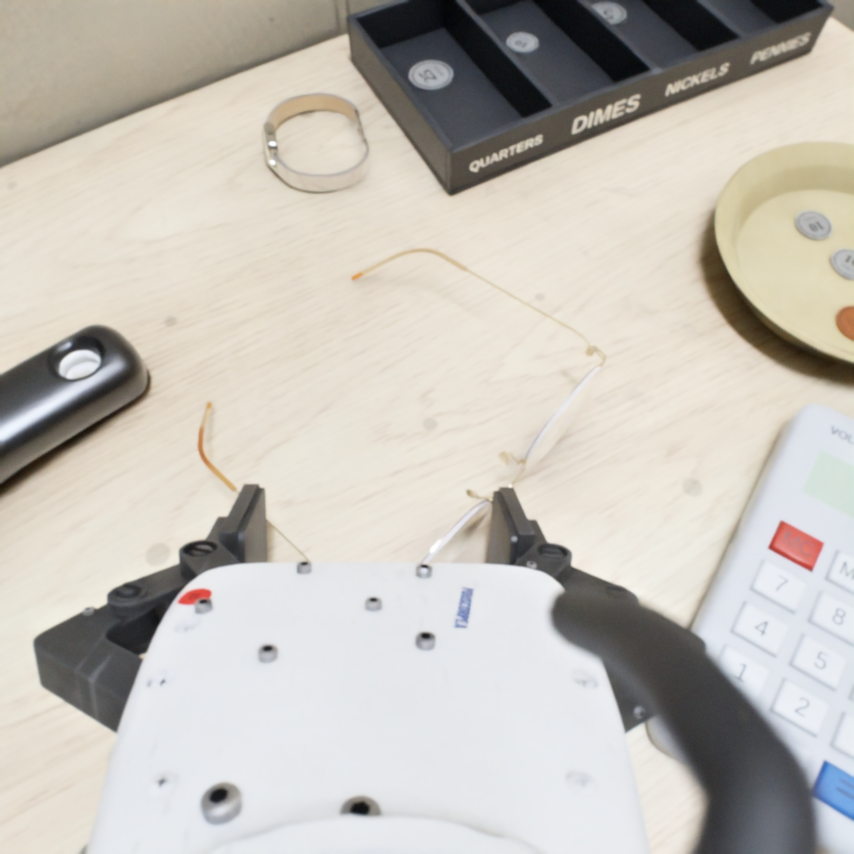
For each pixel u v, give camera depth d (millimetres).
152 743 118
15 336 320
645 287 323
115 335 292
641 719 164
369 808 99
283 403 300
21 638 257
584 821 105
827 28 407
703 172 355
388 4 380
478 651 142
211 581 170
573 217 344
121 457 290
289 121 380
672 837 222
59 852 225
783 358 304
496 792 107
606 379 301
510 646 145
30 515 279
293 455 289
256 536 228
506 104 376
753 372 301
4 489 285
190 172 364
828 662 229
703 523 271
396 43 402
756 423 290
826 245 325
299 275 332
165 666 138
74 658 163
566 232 339
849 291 313
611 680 162
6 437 265
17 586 266
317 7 397
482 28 369
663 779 230
